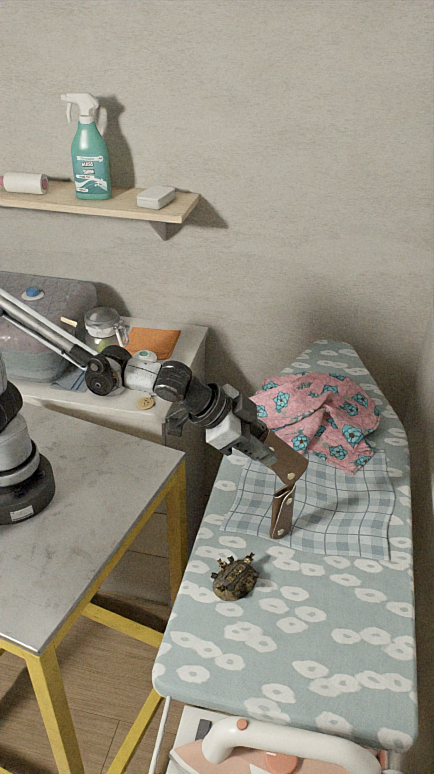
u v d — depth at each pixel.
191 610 1.012
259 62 1.450
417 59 1.376
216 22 1.424
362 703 0.892
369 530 1.152
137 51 1.497
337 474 1.272
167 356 1.736
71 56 1.537
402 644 0.968
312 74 1.440
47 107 1.623
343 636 0.978
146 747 1.670
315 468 1.288
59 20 1.497
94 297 1.926
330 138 1.510
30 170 1.734
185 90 1.522
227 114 1.532
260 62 1.450
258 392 1.485
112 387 0.899
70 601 0.995
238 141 1.563
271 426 1.370
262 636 0.976
